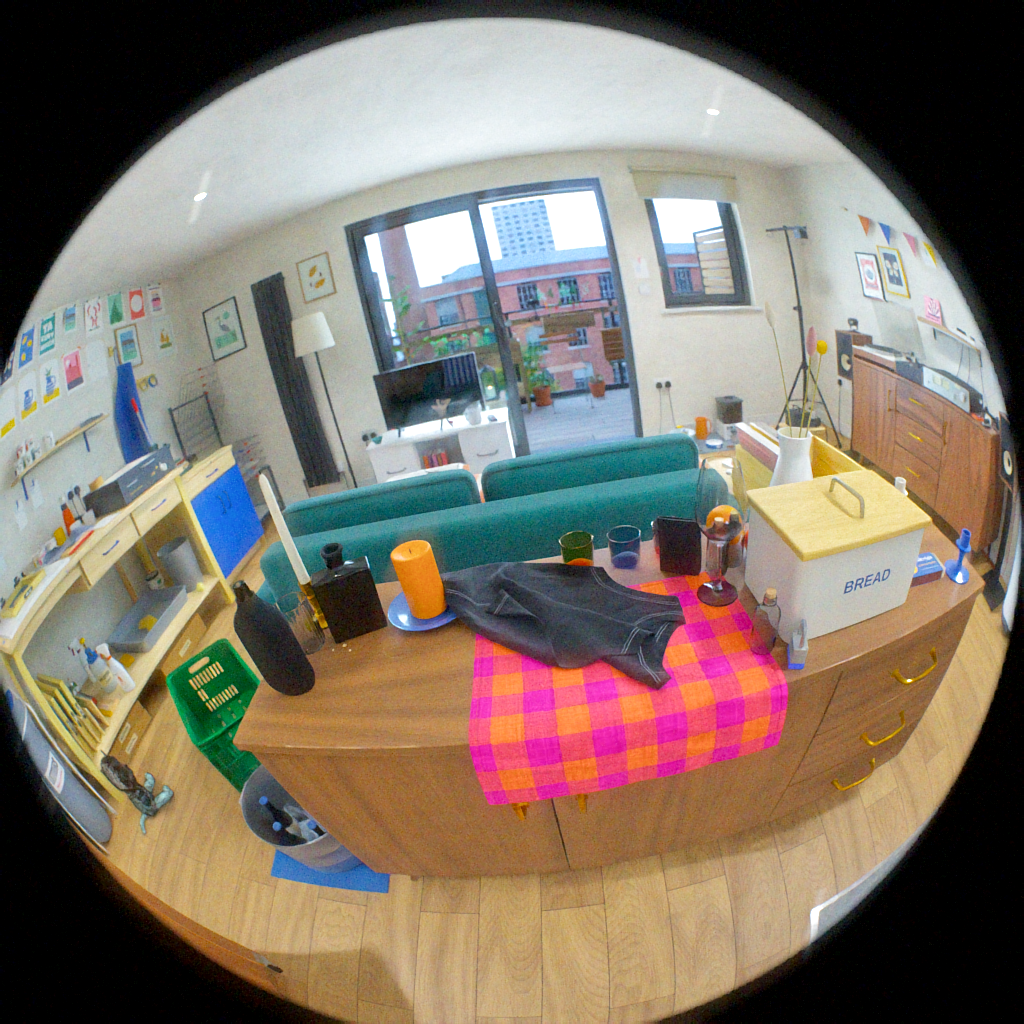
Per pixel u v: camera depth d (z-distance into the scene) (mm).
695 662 599
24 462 1296
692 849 947
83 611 1852
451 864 815
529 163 2573
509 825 705
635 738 537
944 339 1383
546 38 717
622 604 743
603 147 2409
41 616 1068
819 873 683
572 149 2455
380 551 1253
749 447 1379
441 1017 537
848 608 540
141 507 1879
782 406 3391
